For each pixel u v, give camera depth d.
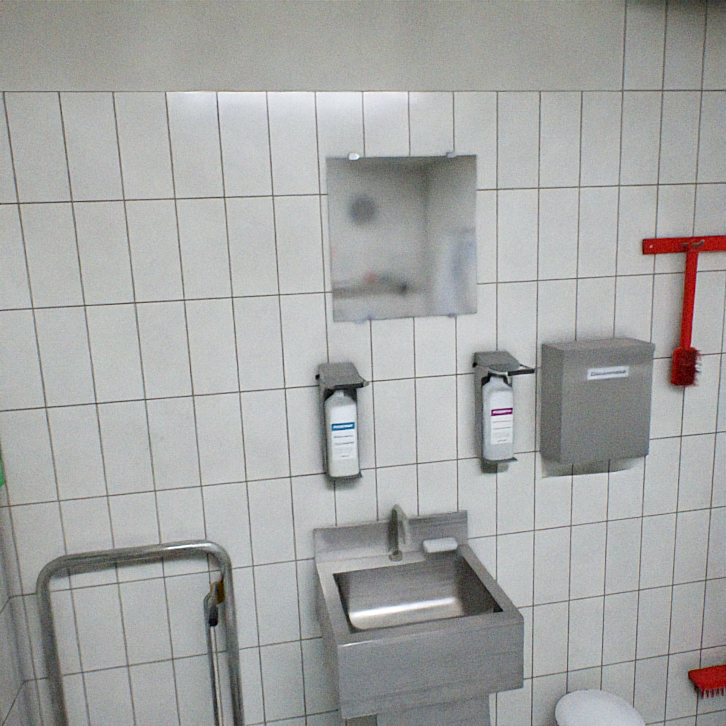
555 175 1.775
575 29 1.712
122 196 1.583
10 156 1.523
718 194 1.875
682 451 2.012
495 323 1.821
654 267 1.880
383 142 1.674
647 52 1.760
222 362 1.701
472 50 1.673
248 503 1.784
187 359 1.683
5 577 1.686
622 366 1.778
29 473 1.662
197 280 1.652
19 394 1.623
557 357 1.771
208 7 1.542
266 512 1.798
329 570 1.799
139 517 1.735
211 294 1.664
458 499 1.900
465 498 1.903
